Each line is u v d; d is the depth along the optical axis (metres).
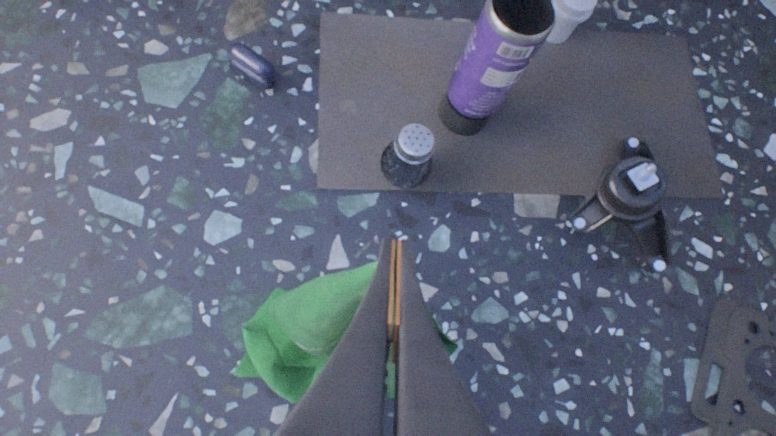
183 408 0.514
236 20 0.664
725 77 0.738
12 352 0.510
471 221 0.617
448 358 0.133
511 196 0.634
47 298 0.530
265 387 0.529
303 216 0.592
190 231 0.570
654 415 0.571
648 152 0.620
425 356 0.133
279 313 0.469
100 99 0.606
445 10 0.712
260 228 0.582
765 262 0.651
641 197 0.554
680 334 0.605
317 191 0.604
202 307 0.547
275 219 0.587
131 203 0.572
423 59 0.678
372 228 0.598
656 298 0.616
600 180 0.589
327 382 0.122
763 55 0.761
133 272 0.549
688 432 0.570
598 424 0.560
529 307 0.592
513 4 0.513
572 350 0.583
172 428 0.507
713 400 0.585
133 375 0.517
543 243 0.620
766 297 0.635
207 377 0.525
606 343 0.591
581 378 0.574
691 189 0.668
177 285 0.550
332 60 0.660
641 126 0.689
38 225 0.552
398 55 0.675
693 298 0.622
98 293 0.538
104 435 0.497
